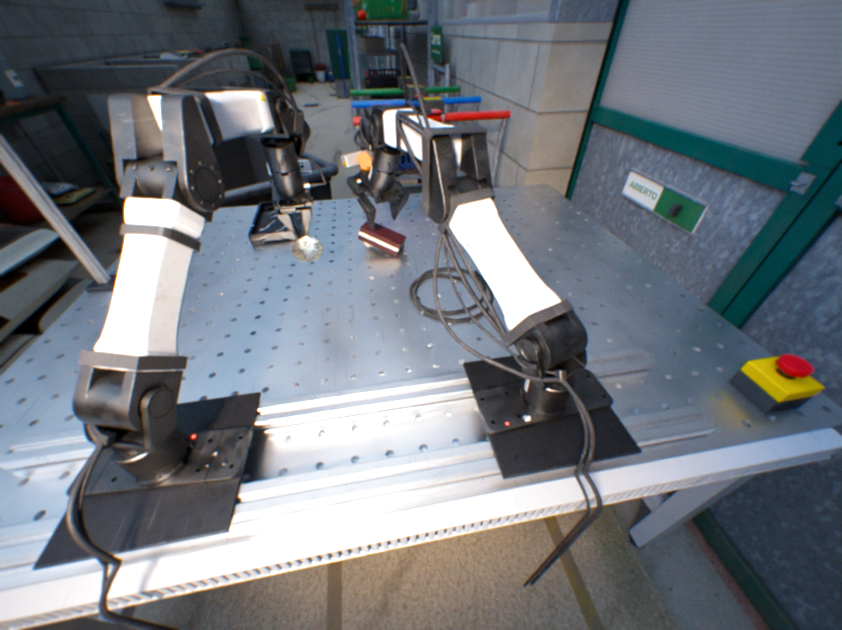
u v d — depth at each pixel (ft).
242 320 2.370
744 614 2.926
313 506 1.354
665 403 1.822
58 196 8.054
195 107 1.251
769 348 2.606
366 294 2.590
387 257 3.007
